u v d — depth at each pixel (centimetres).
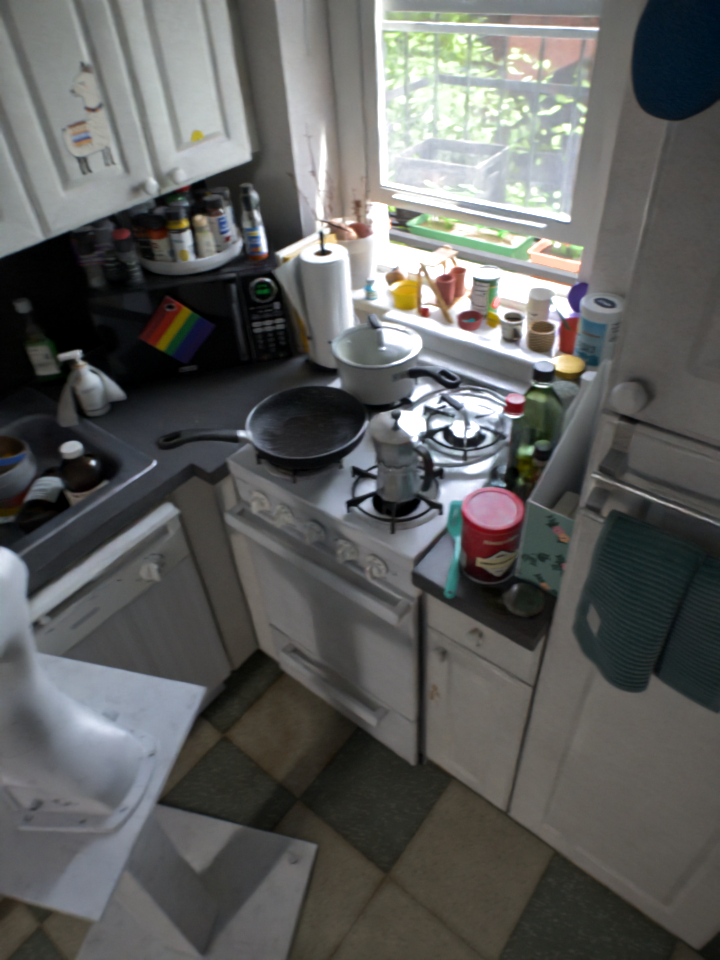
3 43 114.3
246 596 185.8
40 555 127.2
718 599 74.5
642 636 81.6
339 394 147.3
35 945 157.5
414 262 193.0
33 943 157.9
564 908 156.2
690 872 124.9
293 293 157.3
